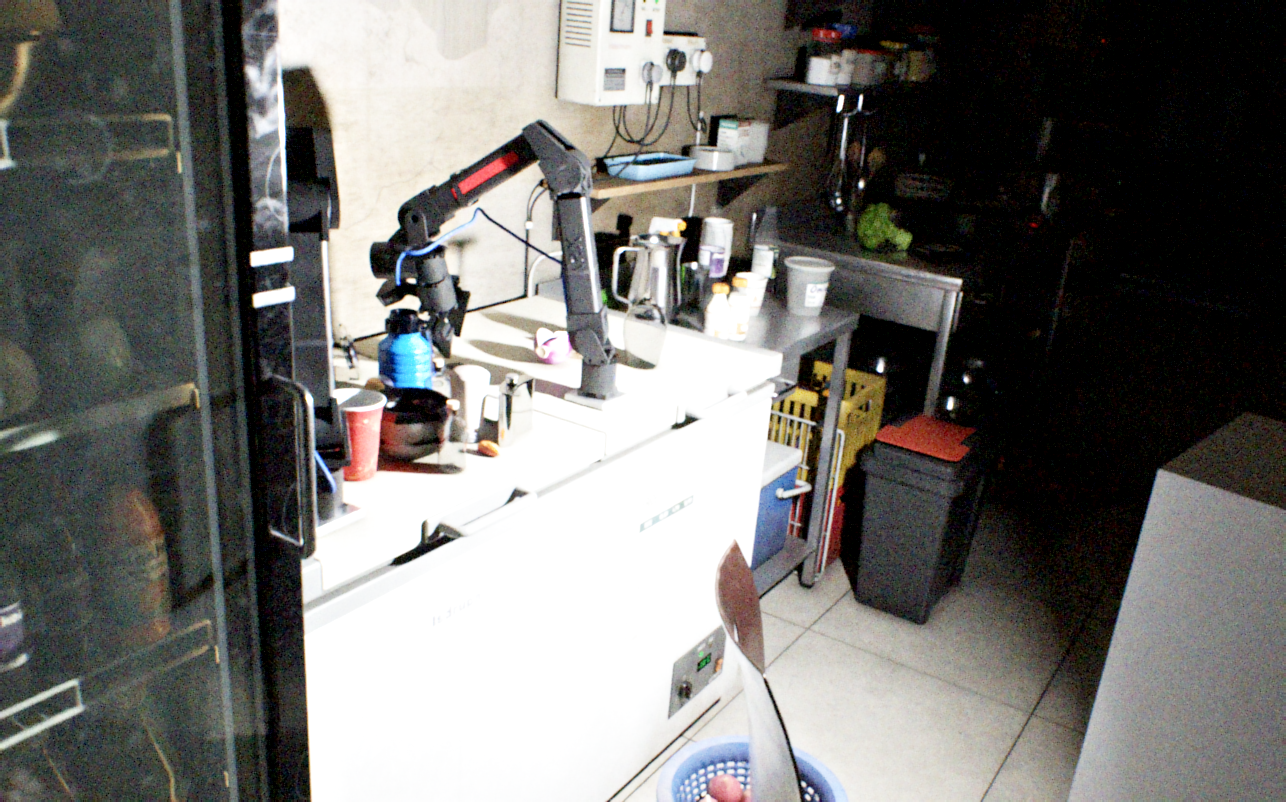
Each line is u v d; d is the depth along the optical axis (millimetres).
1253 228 6846
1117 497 4001
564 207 1742
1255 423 2139
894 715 2612
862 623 2995
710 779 1891
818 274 3405
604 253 2812
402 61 2078
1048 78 5917
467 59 2220
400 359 1723
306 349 1312
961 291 3162
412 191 2188
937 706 2663
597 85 2417
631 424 1807
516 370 1988
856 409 3352
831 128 3766
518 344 2132
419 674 1516
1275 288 6418
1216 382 5530
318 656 1336
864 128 4005
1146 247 7193
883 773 2407
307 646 1316
